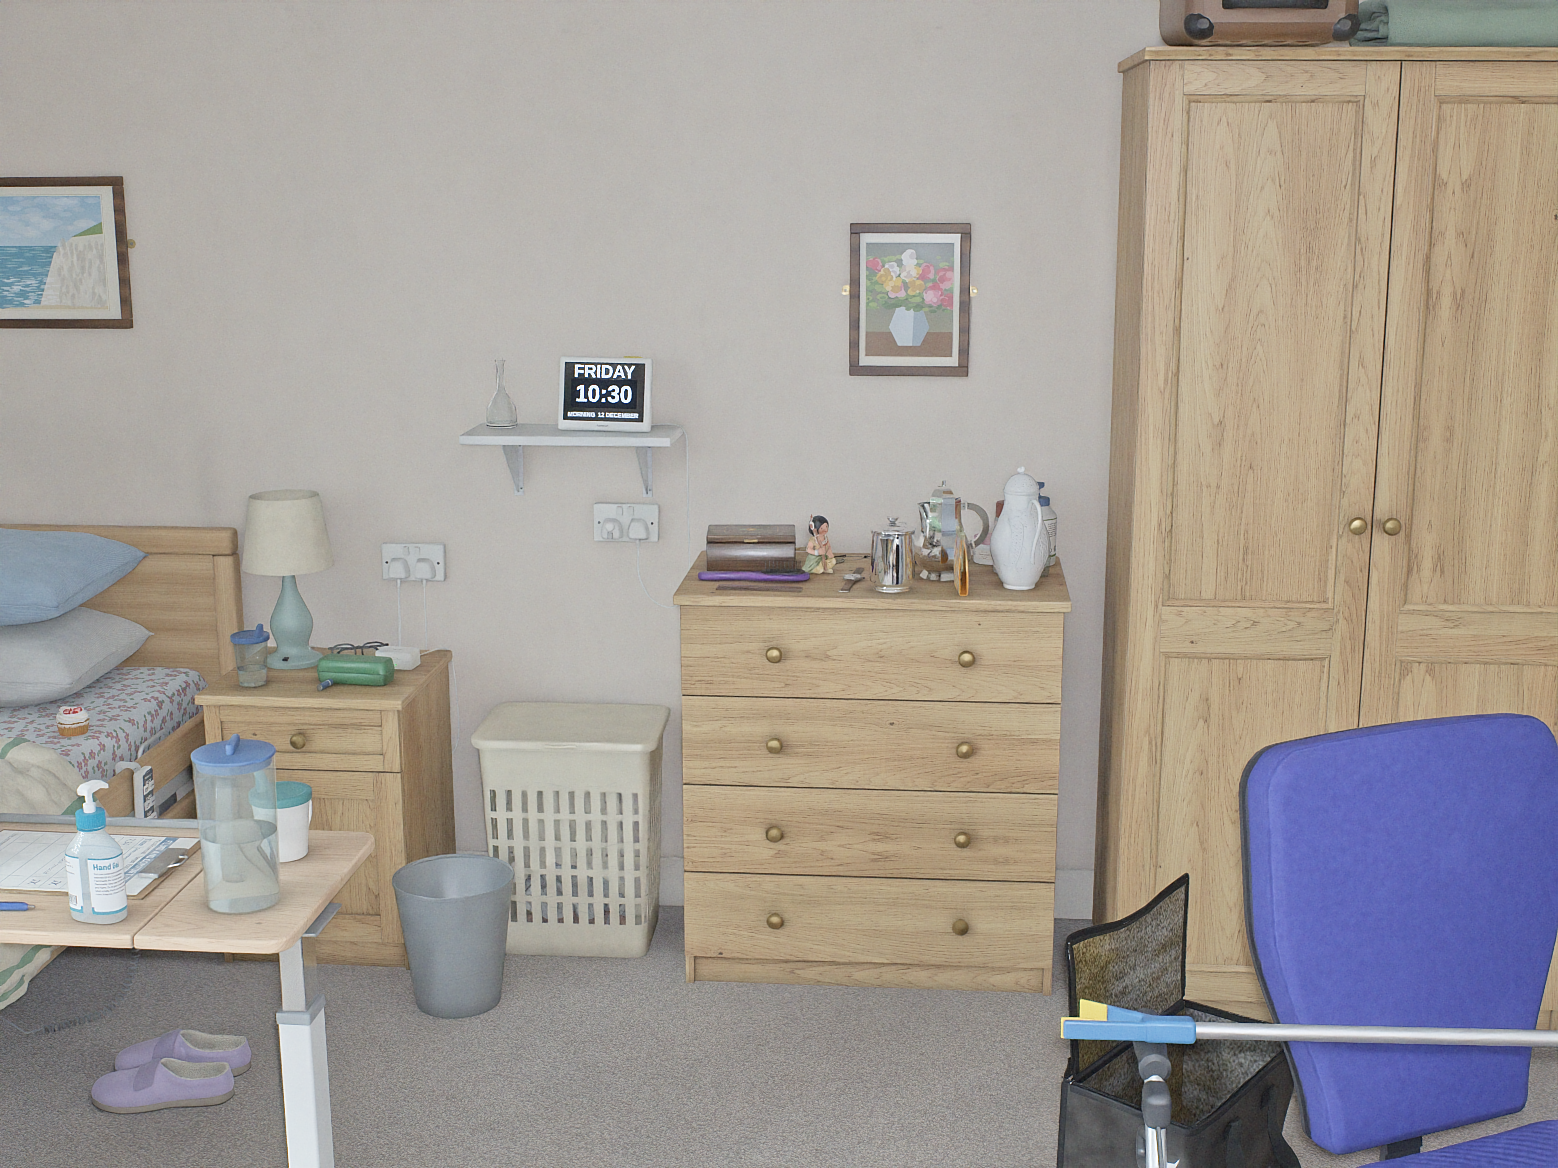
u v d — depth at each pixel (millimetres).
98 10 4159
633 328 4209
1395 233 3455
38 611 3901
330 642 4434
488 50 4104
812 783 3923
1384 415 3529
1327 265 3486
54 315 4313
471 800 4490
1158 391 3556
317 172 4195
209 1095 3524
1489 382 3506
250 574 4415
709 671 3890
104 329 4317
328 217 4215
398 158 4173
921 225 4087
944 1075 3655
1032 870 3922
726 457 4255
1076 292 4107
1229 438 3572
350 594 4404
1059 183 4060
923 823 3921
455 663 4418
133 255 4273
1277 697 3672
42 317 4316
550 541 4333
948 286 4121
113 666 4198
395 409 4298
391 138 4164
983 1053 3745
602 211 4159
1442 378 3512
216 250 4254
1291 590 3624
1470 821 2519
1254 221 3481
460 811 4498
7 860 2603
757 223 4135
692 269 4169
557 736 4114
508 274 4208
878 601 3814
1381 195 3443
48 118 4222
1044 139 4042
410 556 4345
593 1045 3781
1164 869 3769
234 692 4022
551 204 4165
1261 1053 3148
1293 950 2431
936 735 3877
